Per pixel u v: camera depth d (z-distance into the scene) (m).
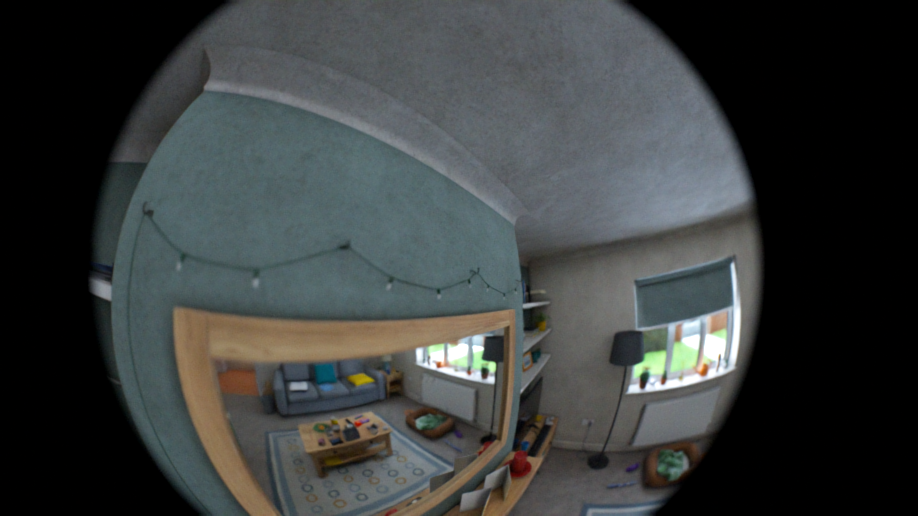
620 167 0.432
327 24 0.108
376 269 0.351
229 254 0.176
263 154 0.212
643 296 1.067
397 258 0.388
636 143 0.285
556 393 1.510
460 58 0.229
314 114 0.280
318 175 0.289
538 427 1.297
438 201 0.514
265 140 0.211
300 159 0.264
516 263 0.858
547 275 1.883
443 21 0.139
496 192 0.748
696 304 0.494
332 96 0.285
